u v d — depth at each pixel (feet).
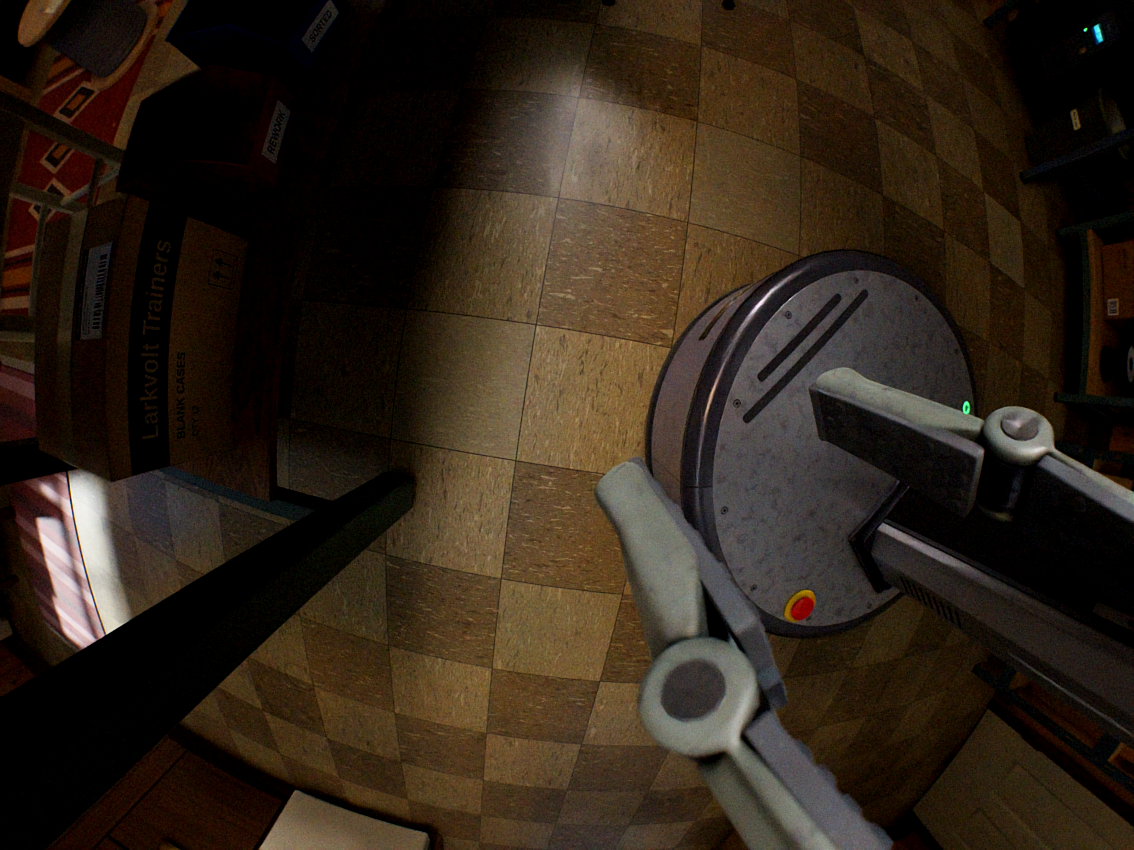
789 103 1.838
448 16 1.713
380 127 1.818
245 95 1.006
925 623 2.327
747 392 1.192
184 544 2.095
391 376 2.000
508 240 1.932
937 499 0.192
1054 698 1.804
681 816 2.517
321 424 2.019
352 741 2.322
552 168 1.888
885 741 2.532
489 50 1.769
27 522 2.028
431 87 1.794
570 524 2.113
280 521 2.083
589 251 1.949
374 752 2.337
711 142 1.878
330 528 1.243
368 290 1.941
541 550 2.127
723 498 1.231
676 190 1.915
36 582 2.134
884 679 2.383
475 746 2.319
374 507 1.561
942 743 2.665
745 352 1.180
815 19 1.722
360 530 1.433
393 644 2.193
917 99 1.800
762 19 1.738
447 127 1.837
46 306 0.622
